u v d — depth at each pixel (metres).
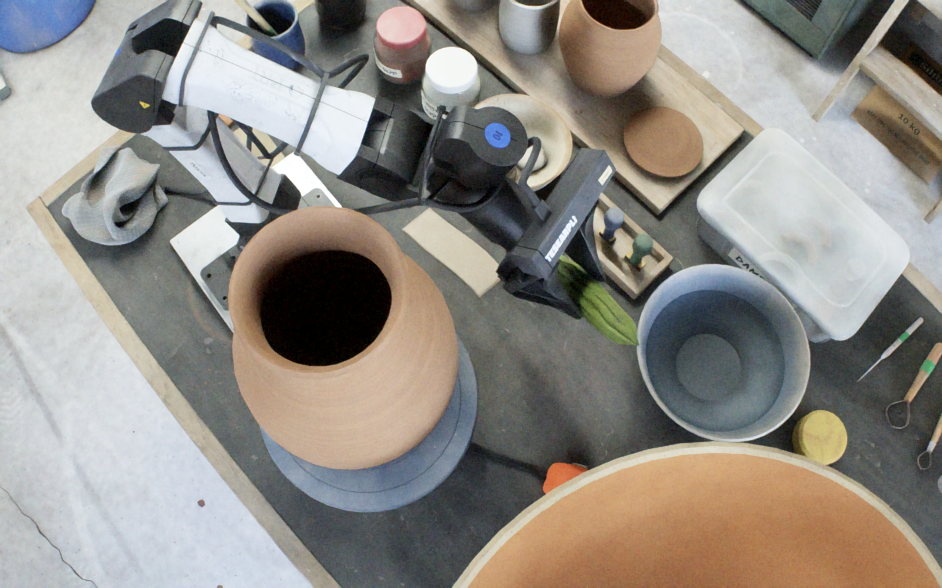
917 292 1.030
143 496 1.679
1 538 1.634
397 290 0.577
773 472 0.684
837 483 0.663
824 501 0.684
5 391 1.761
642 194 1.063
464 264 1.041
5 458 1.702
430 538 0.918
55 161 1.992
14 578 1.601
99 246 1.053
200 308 1.020
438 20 1.170
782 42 2.137
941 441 0.953
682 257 1.047
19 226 1.922
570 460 0.951
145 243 1.054
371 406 0.619
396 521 0.925
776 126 2.030
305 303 0.794
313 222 0.599
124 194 1.011
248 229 0.904
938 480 0.933
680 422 0.874
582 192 0.669
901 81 1.808
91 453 1.712
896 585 0.667
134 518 1.661
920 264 1.887
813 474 0.669
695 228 1.063
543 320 1.015
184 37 0.651
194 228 1.044
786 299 0.930
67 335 1.814
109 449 1.716
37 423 1.735
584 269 0.823
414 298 0.638
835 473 0.663
